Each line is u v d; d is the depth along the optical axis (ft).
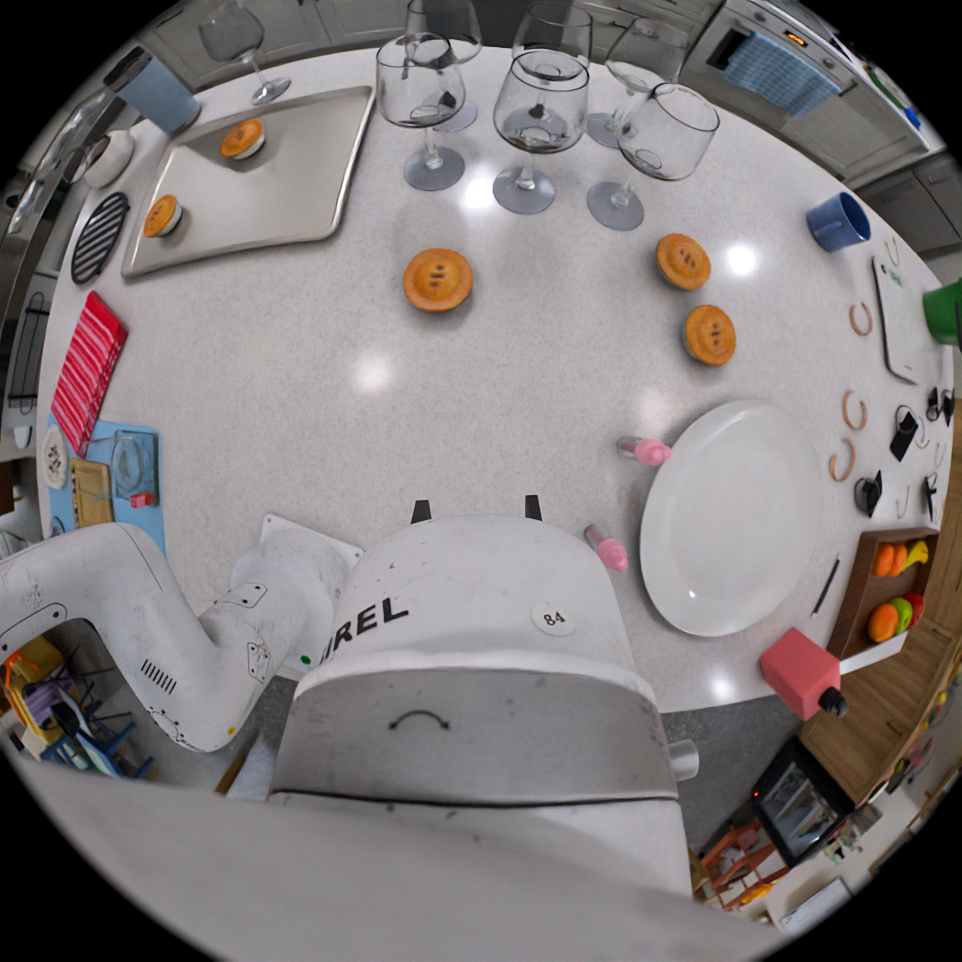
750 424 1.346
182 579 1.425
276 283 1.277
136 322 1.258
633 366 1.356
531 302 1.318
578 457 1.394
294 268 1.272
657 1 1.665
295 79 1.100
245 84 1.072
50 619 0.328
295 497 1.388
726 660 1.543
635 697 0.179
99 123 0.975
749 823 5.910
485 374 1.349
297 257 1.266
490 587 0.262
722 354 1.271
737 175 1.236
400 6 2.297
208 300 1.270
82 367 1.227
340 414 1.353
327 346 1.319
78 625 4.640
